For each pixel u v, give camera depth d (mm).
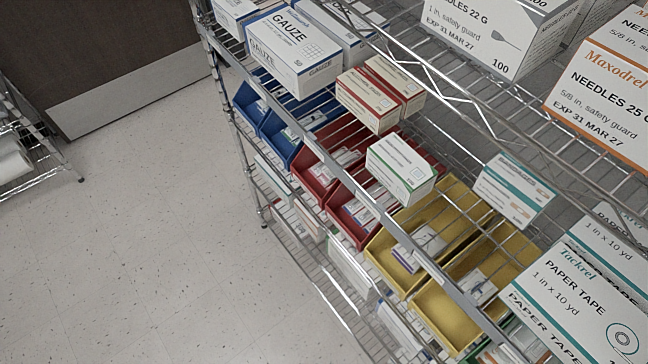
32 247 1919
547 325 537
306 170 1133
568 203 933
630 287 554
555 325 528
